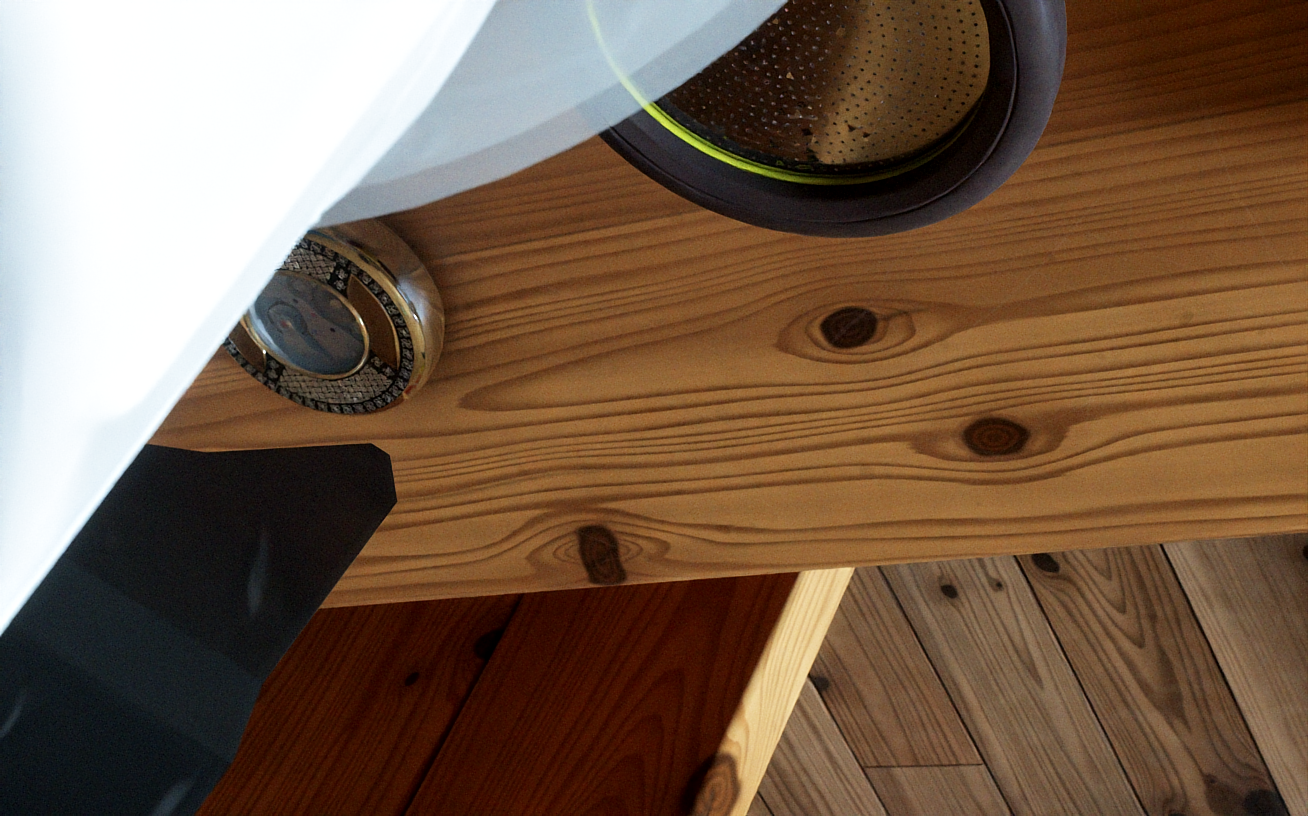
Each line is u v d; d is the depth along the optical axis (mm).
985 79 323
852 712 1845
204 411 525
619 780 719
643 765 719
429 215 459
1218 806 1743
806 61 332
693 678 737
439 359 483
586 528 497
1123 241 397
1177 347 406
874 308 428
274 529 135
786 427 455
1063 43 315
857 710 1842
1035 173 396
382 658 810
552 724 750
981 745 1808
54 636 101
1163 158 384
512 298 464
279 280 475
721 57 337
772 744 730
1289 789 1702
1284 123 371
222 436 528
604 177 435
